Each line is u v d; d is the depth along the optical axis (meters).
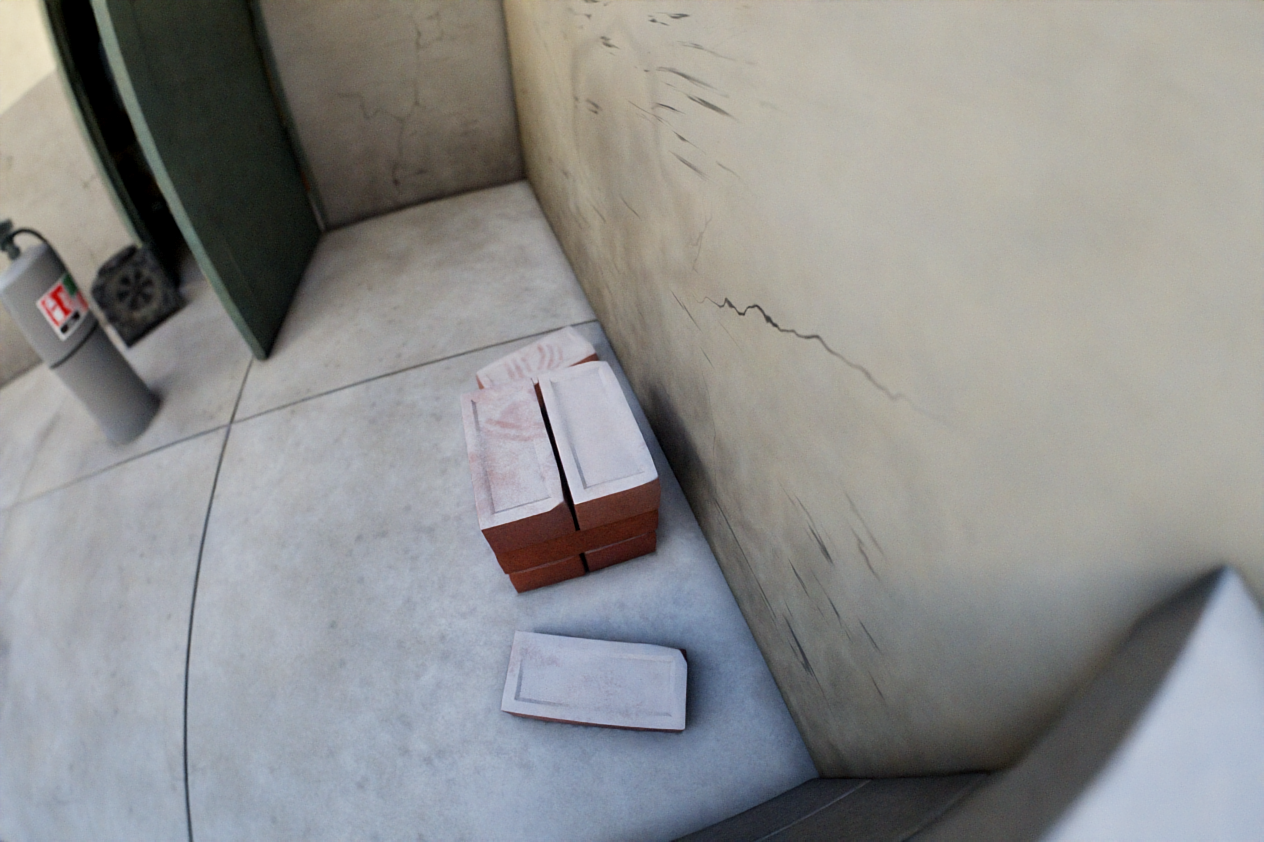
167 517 0.774
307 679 0.588
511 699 0.532
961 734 0.240
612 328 1.016
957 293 0.205
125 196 1.166
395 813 0.466
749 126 0.334
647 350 0.801
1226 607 0.066
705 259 0.489
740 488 0.564
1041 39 0.108
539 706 0.526
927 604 0.273
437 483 0.850
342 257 1.498
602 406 0.673
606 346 1.095
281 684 0.575
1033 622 0.184
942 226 0.200
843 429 0.337
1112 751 0.059
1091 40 0.088
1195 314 0.088
